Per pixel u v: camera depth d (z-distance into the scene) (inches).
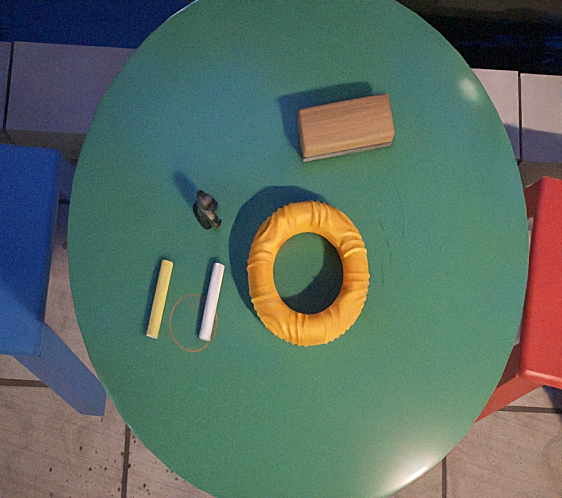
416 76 42.79
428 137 42.19
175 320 40.04
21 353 51.21
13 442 66.60
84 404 63.60
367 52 42.95
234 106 42.16
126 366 39.55
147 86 42.21
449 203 41.58
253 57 42.69
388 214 41.37
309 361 39.88
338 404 39.54
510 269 41.05
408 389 39.79
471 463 67.48
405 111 42.41
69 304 68.84
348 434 39.30
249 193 41.34
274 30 43.01
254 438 39.12
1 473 66.12
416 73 42.82
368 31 43.17
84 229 40.72
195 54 42.62
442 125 42.34
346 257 39.45
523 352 52.18
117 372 39.48
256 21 43.07
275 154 41.76
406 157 41.96
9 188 52.93
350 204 41.40
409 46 43.09
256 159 41.68
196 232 40.88
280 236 39.43
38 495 65.89
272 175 41.55
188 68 42.46
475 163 42.02
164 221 40.93
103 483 66.23
